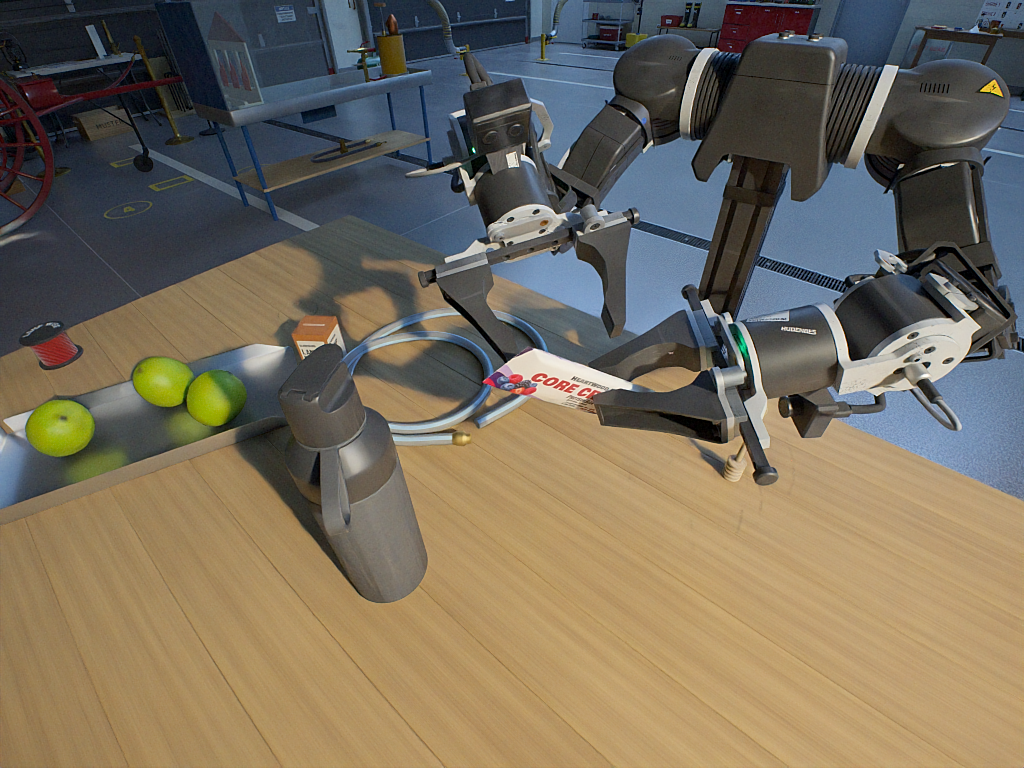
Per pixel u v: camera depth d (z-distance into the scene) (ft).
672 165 12.876
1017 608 1.320
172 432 1.907
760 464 0.849
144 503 1.654
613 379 1.058
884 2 23.060
